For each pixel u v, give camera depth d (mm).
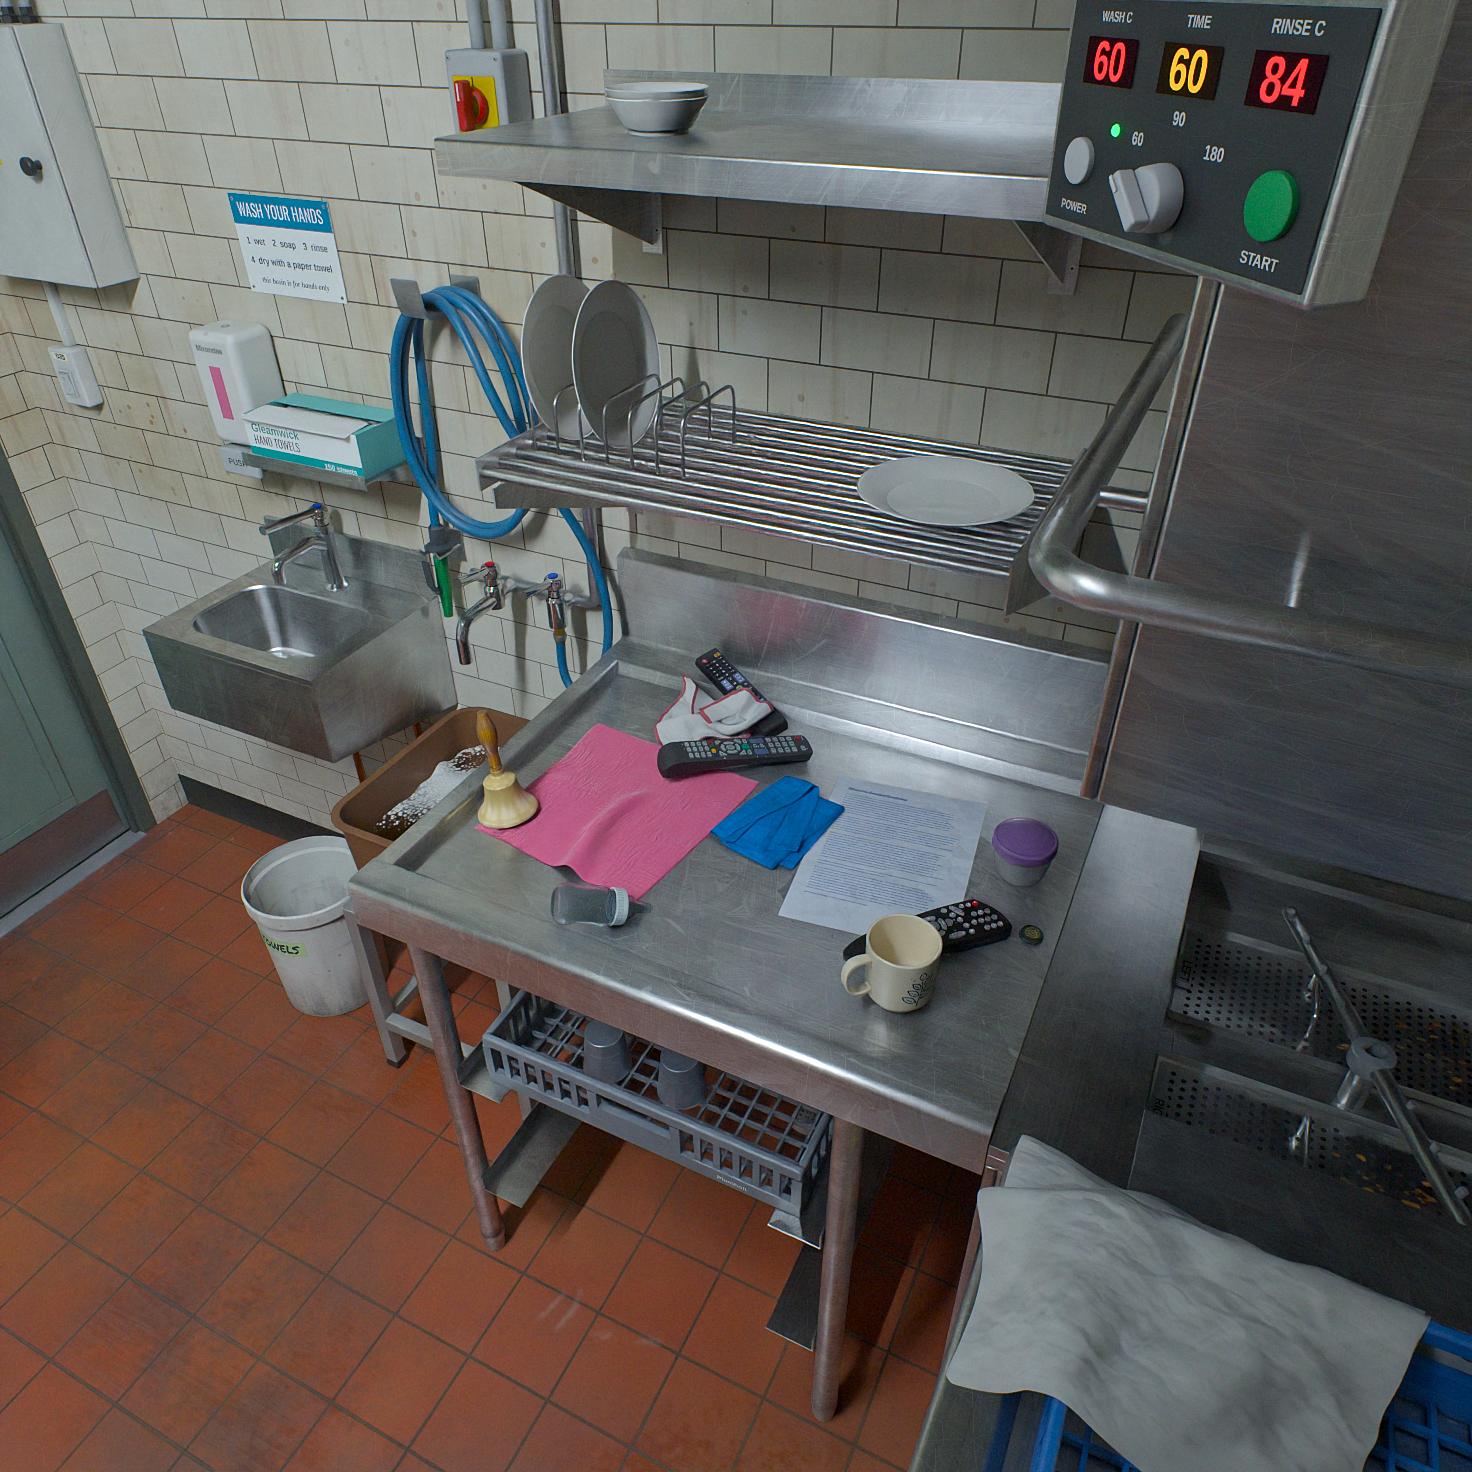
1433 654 592
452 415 1787
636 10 1322
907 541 1182
